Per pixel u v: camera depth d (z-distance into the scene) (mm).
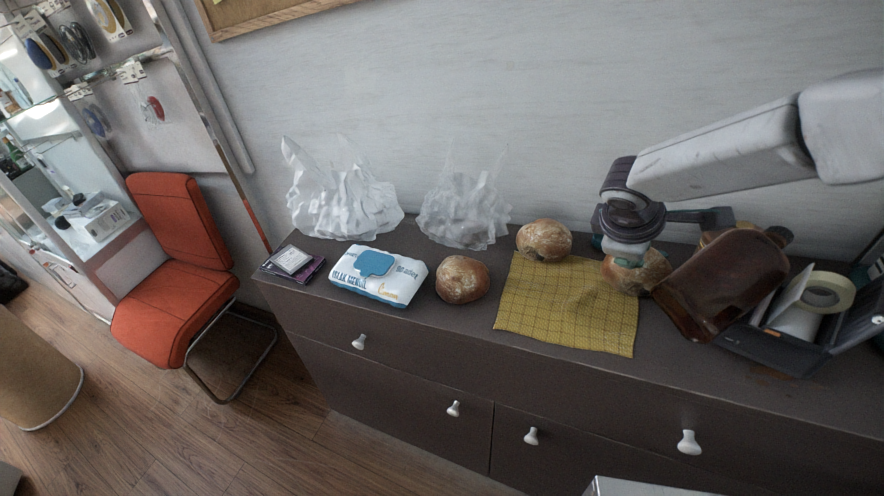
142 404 1720
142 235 1641
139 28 928
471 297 651
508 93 612
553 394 606
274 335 1819
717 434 471
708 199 552
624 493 397
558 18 503
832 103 180
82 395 1880
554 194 691
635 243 417
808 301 411
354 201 816
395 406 1010
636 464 618
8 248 2500
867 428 357
